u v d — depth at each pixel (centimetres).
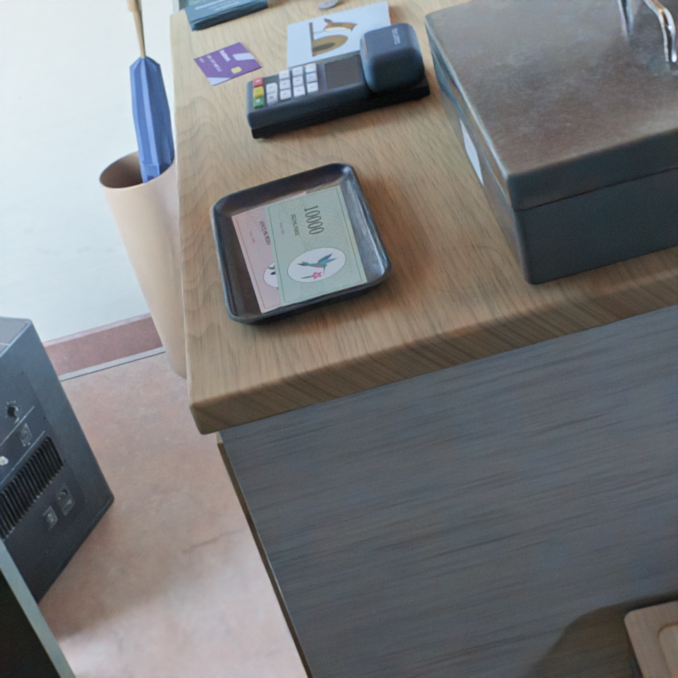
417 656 106.6
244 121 122.4
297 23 137.0
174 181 235.5
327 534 97.8
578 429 95.0
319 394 88.9
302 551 98.5
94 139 244.2
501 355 90.4
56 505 218.8
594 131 85.9
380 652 105.8
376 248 96.4
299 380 88.0
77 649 206.6
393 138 112.1
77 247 256.6
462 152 107.1
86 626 210.2
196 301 98.7
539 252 87.2
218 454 237.5
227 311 93.9
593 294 87.2
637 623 99.5
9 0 227.6
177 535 222.5
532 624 106.1
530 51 98.0
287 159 113.9
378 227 100.8
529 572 102.7
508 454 95.6
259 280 97.9
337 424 92.1
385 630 104.4
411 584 101.9
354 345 89.0
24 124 240.8
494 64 97.8
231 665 195.9
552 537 100.9
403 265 95.5
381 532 98.4
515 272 91.2
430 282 92.9
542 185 84.3
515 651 107.7
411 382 90.8
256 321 92.3
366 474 95.0
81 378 269.0
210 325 95.5
